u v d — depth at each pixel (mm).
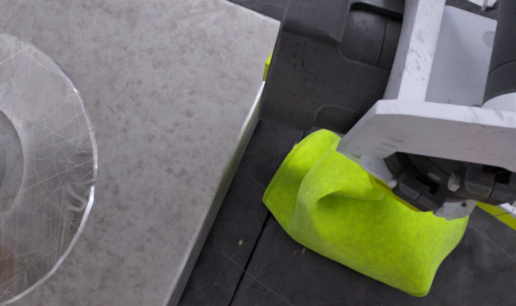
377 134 180
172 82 402
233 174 449
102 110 399
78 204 387
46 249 383
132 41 406
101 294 380
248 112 399
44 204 388
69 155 393
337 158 415
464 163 206
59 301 379
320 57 196
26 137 395
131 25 408
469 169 206
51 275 382
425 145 176
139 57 405
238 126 397
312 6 190
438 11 179
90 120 397
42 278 380
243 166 492
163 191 390
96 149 394
